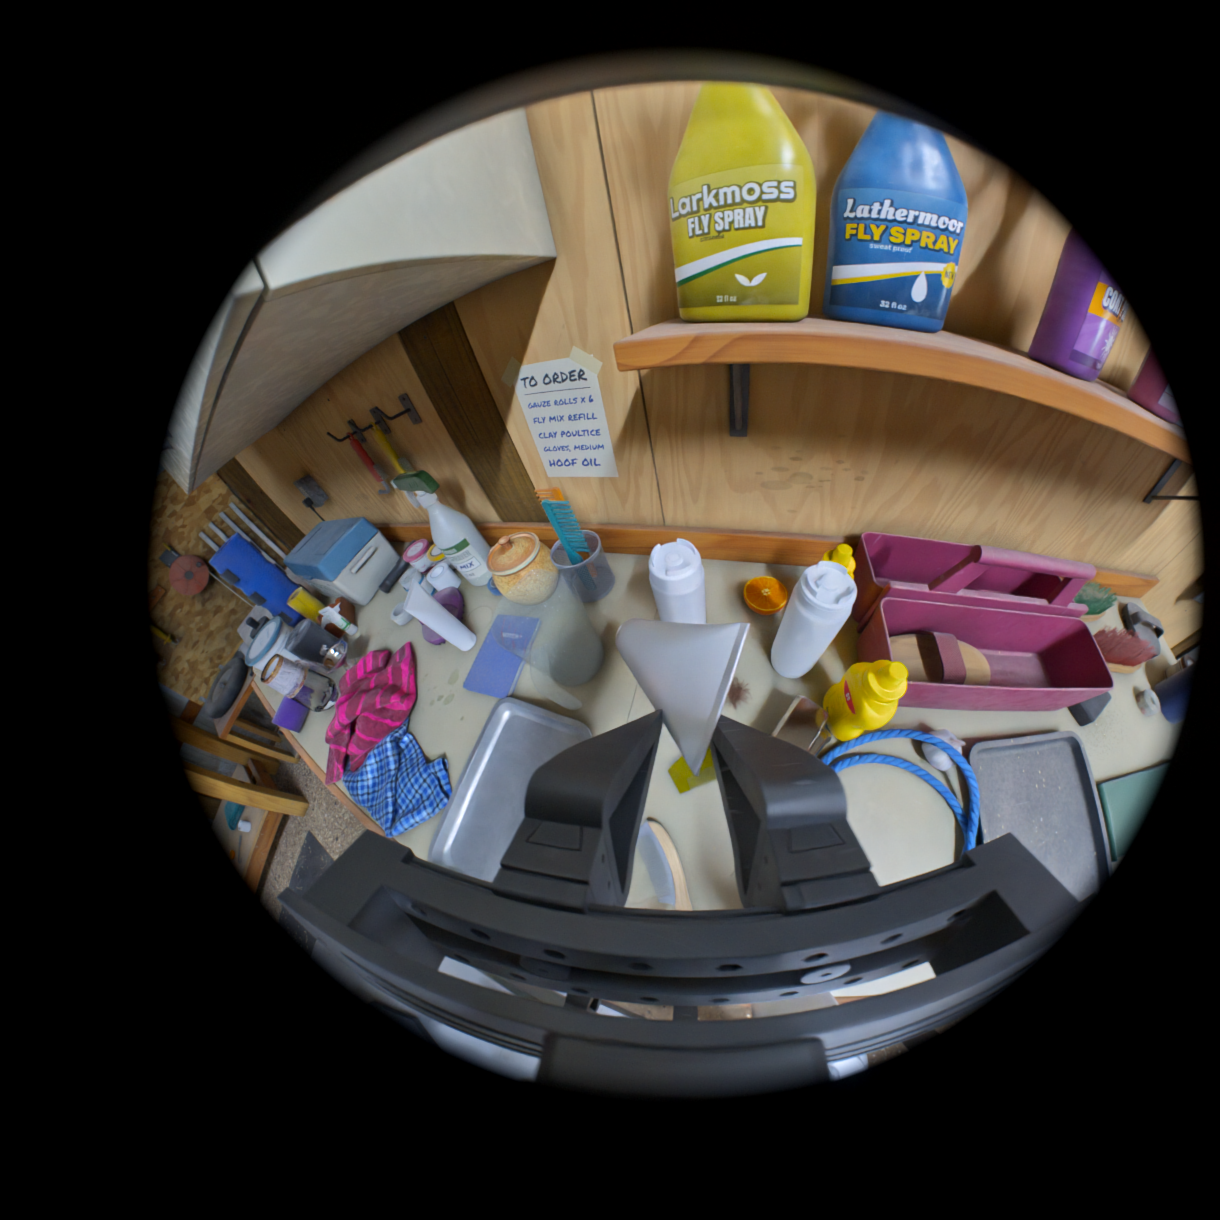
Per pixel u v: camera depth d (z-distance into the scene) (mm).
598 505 524
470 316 288
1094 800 162
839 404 311
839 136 110
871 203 111
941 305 144
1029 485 296
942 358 121
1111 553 302
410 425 438
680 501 483
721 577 523
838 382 292
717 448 396
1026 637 310
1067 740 229
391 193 73
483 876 248
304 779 942
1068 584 228
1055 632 285
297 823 774
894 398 285
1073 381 102
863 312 170
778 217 116
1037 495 300
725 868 252
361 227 70
